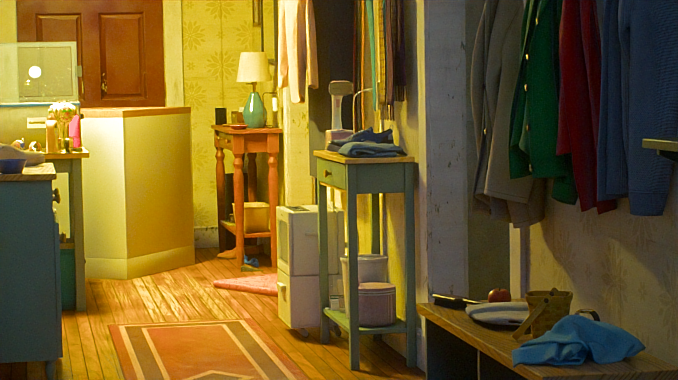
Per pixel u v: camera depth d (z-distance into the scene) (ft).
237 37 34.814
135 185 29.901
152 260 30.485
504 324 14.026
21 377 20.340
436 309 15.318
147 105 34.561
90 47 34.263
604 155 12.288
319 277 22.414
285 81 25.451
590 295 14.267
